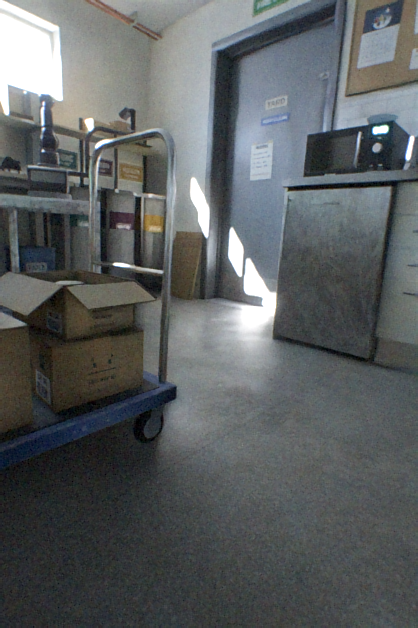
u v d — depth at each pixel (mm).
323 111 2514
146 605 574
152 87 3479
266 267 2984
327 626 557
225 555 671
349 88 2216
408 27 1969
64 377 822
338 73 2262
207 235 3179
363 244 1681
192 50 3078
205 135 3081
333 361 1793
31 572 618
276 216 2866
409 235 1580
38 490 810
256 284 3072
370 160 1800
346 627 557
